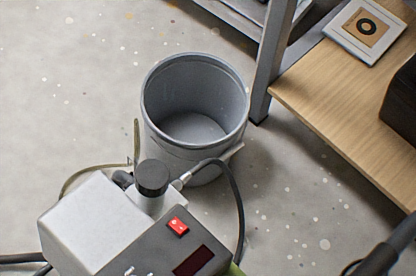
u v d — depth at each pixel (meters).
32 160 2.108
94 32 2.295
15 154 2.117
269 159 2.101
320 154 2.105
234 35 2.285
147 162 1.551
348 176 2.074
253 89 2.047
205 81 2.047
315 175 2.077
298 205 2.039
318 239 1.994
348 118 1.946
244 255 1.979
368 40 2.037
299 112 1.955
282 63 2.022
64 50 2.267
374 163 1.888
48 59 2.254
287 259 1.972
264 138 2.130
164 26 2.302
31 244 2.000
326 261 1.967
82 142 2.131
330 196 2.049
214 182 2.072
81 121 2.161
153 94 2.028
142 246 1.377
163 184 1.529
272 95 1.997
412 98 1.793
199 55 1.974
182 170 1.986
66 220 1.455
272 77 1.974
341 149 1.907
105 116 2.167
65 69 2.238
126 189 1.681
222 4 2.162
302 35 2.283
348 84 1.991
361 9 2.084
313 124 1.939
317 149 2.112
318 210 2.031
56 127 2.153
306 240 1.994
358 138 1.920
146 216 1.459
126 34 2.290
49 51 2.266
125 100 2.189
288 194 2.053
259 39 2.132
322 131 1.930
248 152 2.111
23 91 2.207
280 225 2.014
